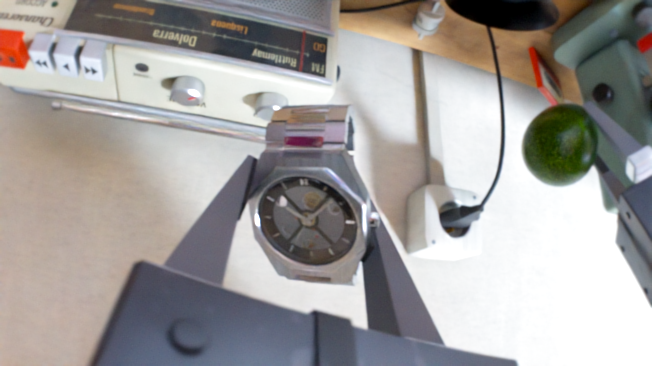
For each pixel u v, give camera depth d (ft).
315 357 0.222
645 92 1.167
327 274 0.521
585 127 1.029
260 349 0.212
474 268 1.522
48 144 1.196
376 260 0.473
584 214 1.816
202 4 0.985
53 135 1.211
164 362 0.180
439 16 1.425
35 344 0.991
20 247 1.068
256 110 1.054
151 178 1.275
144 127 1.321
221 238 0.376
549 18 1.000
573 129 1.020
